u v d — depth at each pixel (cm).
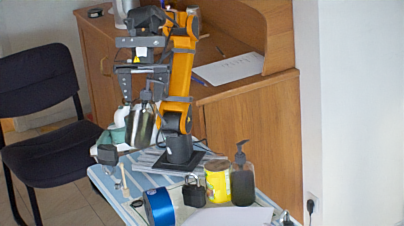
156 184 207.0
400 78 284.1
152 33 181.8
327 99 269.3
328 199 288.8
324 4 252.9
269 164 286.1
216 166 192.7
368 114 282.5
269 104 275.3
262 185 288.3
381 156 294.9
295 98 280.3
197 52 302.3
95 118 402.8
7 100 328.3
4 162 330.1
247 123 273.6
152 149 222.3
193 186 192.6
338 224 297.2
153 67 180.2
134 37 174.6
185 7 354.1
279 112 279.0
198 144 227.0
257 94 270.9
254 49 299.2
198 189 190.6
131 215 193.1
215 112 264.8
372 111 283.0
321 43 258.5
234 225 176.1
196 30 206.4
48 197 376.8
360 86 275.1
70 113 465.8
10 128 460.4
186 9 322.6
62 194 378.4
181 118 204.8
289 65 275.7
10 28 427.6
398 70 282.0
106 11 371.2
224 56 293.5
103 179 212.4
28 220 357.6
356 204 298.1
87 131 337.1
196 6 324.3
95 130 336.7
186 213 191.6
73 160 316.8
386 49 274.8
